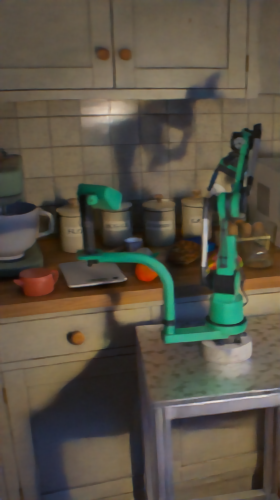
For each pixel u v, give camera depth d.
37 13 1.763
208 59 1.995
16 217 1.887
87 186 1.535
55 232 2.329
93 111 2.216
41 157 2.210
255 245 2.339
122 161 2.322
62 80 1.852
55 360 1.920
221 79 2.027
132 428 2.122
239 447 2.322
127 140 2.299
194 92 2.011
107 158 2.298
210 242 2.260
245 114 2.427
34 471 2.037
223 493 2.432
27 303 1.781
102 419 2.067
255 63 2.047
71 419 2.025
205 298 2.031
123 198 2.376
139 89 1.945
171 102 2.305
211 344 1.722
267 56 2.379
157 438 1.572
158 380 1.627
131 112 2.266
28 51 1.793
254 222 2.473
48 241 2.301
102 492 2.166
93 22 1.821
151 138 2.329
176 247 2.133
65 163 2.249
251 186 1.638
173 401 1.544
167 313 1.647
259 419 2.307
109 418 2.075
